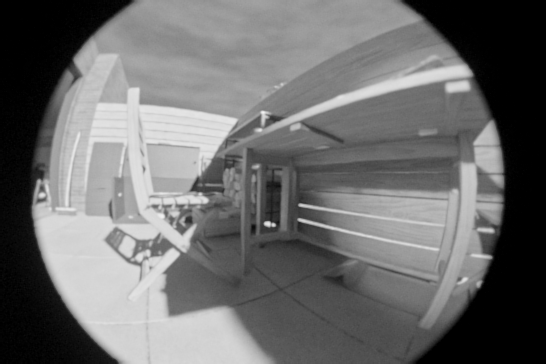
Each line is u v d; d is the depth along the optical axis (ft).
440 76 0.378
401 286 1.696
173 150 7.000
